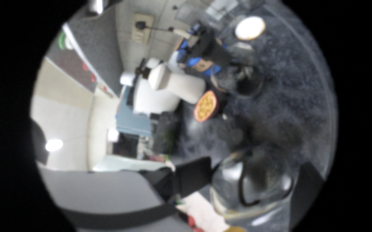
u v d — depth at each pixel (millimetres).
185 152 244
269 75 79
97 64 247
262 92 91
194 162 69
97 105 1883
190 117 260
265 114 85
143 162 2489
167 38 343
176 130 334
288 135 54
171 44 387
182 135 282
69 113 868
